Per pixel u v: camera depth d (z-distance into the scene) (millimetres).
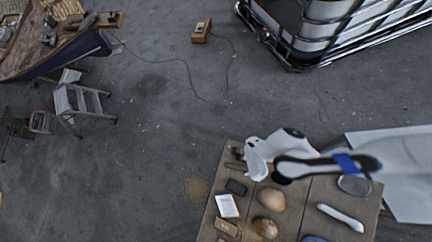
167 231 2147
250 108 2063
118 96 2987
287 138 893
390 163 679
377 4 1277
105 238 2484
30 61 2772
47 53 2594
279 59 2048
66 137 3311
